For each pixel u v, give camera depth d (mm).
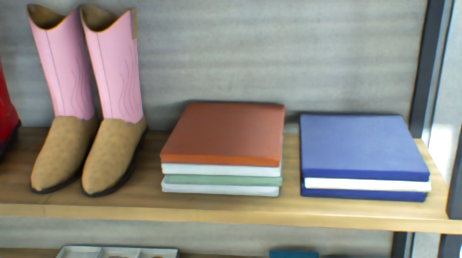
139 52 1227
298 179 1069
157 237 1464
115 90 1078
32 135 1291
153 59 1232
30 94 1303
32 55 1257
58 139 1094
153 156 1176
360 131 1123
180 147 1014
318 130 1132
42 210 1004
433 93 1219
